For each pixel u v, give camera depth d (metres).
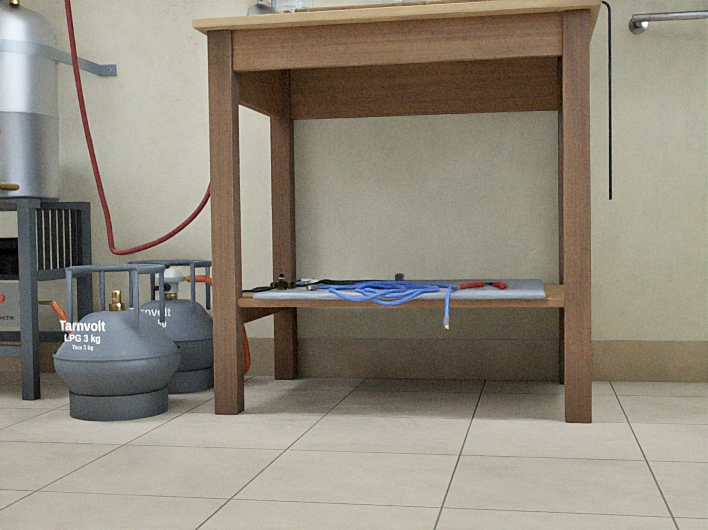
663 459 1.520
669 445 1.616
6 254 2.273
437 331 2.373
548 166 2.306
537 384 2.261
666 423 1.796
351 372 2.412
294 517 1.242
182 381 2.207
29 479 1.454
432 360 2.372
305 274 2.432
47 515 1.267
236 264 1.936
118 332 1.902
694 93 2.236
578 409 1.805
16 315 2.137
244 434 1.753
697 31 2.229
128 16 2.495
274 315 2.379
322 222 2.418
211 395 2.175
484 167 2.335
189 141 2.477
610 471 1.451
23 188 2.197
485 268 2.345
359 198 2.398
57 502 1.327
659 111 2.252
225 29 1.909
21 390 2.284
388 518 1.232
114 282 2.532
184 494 1.358
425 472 1.461
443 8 1.794
